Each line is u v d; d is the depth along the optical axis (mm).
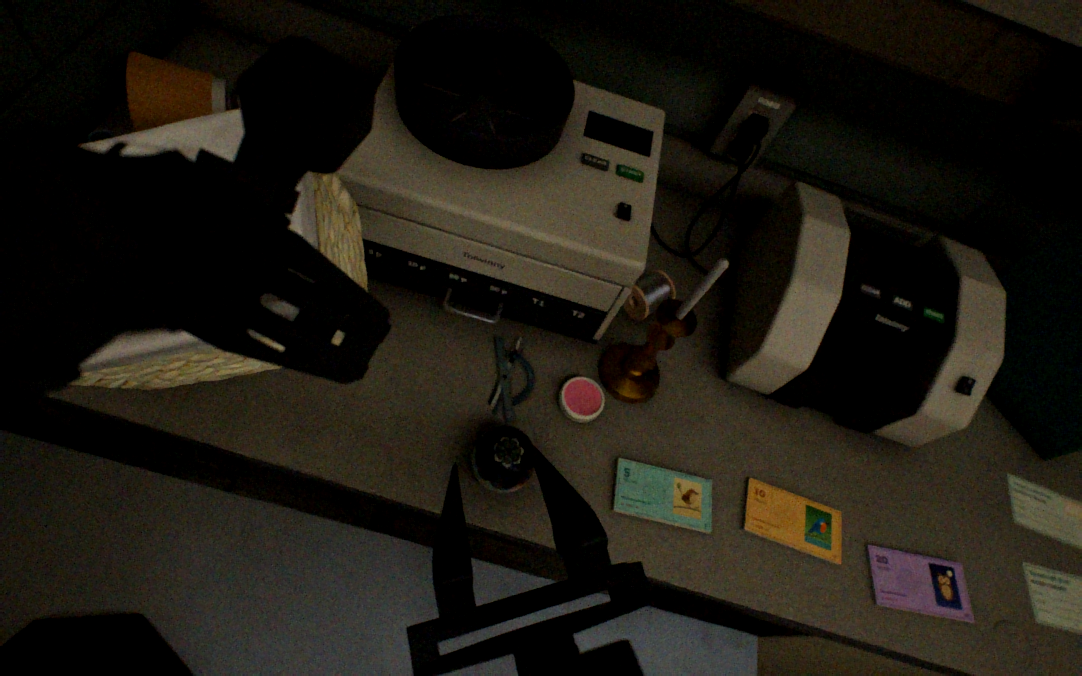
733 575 688
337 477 643
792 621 678
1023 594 761
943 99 767
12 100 665
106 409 624
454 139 613
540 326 777
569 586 350
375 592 606
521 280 695
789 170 917
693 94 847
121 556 572
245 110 241
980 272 769
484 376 741
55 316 149
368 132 275
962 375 726
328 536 621
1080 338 782
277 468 635
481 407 720
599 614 352
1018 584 766
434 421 698
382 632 590
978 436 872
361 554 620
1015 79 725
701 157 917
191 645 550
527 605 338
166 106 751
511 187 642
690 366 818
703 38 775
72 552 565
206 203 203
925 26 699
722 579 683
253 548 600
